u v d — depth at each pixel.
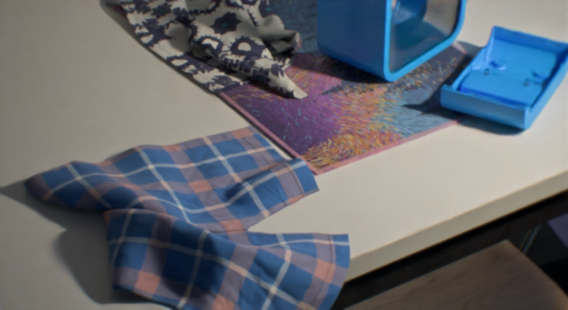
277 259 1.196
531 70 1.499
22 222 1.273
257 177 1.305
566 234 1.949
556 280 2.564
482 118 1.429
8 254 1.233
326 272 1.217
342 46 1.477
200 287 1.180
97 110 1.434
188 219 1.264
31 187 1.300
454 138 1.397
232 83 1.473
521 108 1.378
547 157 1.370
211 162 1.352
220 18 1.549
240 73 1.490
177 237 1.195
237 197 1.295
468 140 1.394
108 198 1.260
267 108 1.435
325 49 1.498
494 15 1.615
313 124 1.410
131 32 1.572
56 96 1.456
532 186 1.335
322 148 1.374
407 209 1.295
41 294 1.188
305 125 1.408
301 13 1.608
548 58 1.501
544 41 1.496
